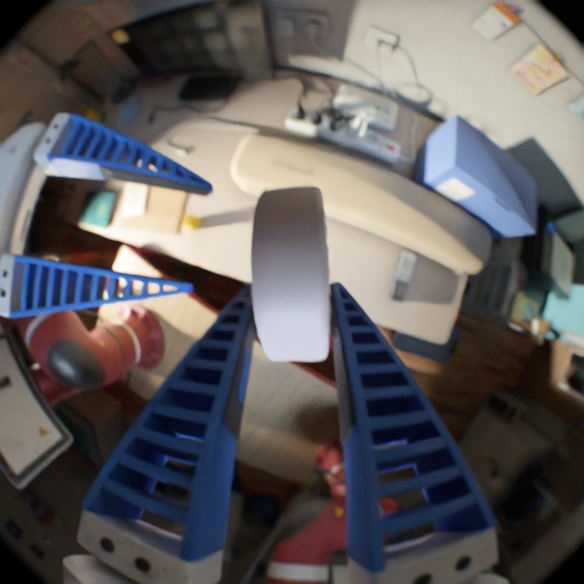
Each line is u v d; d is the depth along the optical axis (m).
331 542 0.227
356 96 0.484
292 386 0.593
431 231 0.465
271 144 0.447
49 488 0.597
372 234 0.570
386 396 0.059
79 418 1.037
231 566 0.880
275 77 0.507
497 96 0.267
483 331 1.349
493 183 0.331
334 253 0.578
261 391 0.596
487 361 1.381
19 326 0.191
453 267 0.546
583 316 0.411
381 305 0.592
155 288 0.566
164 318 0.576
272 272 0.087
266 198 0.098
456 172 0.349
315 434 0.614
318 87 0.511
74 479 0.917
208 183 0.120
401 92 0.478
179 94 0.499
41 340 0.204
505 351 1.370
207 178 0.557
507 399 1.211
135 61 0.311
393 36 0.261
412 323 0.597
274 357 0.112
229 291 1.342
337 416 0.604
